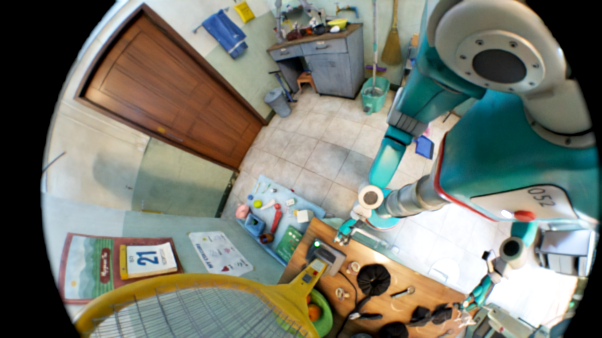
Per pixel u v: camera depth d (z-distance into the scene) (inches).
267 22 27.62
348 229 12.34
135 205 20.68
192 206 46.41
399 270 12.36
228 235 26.21
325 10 22.19
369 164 46.39
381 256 13.40
